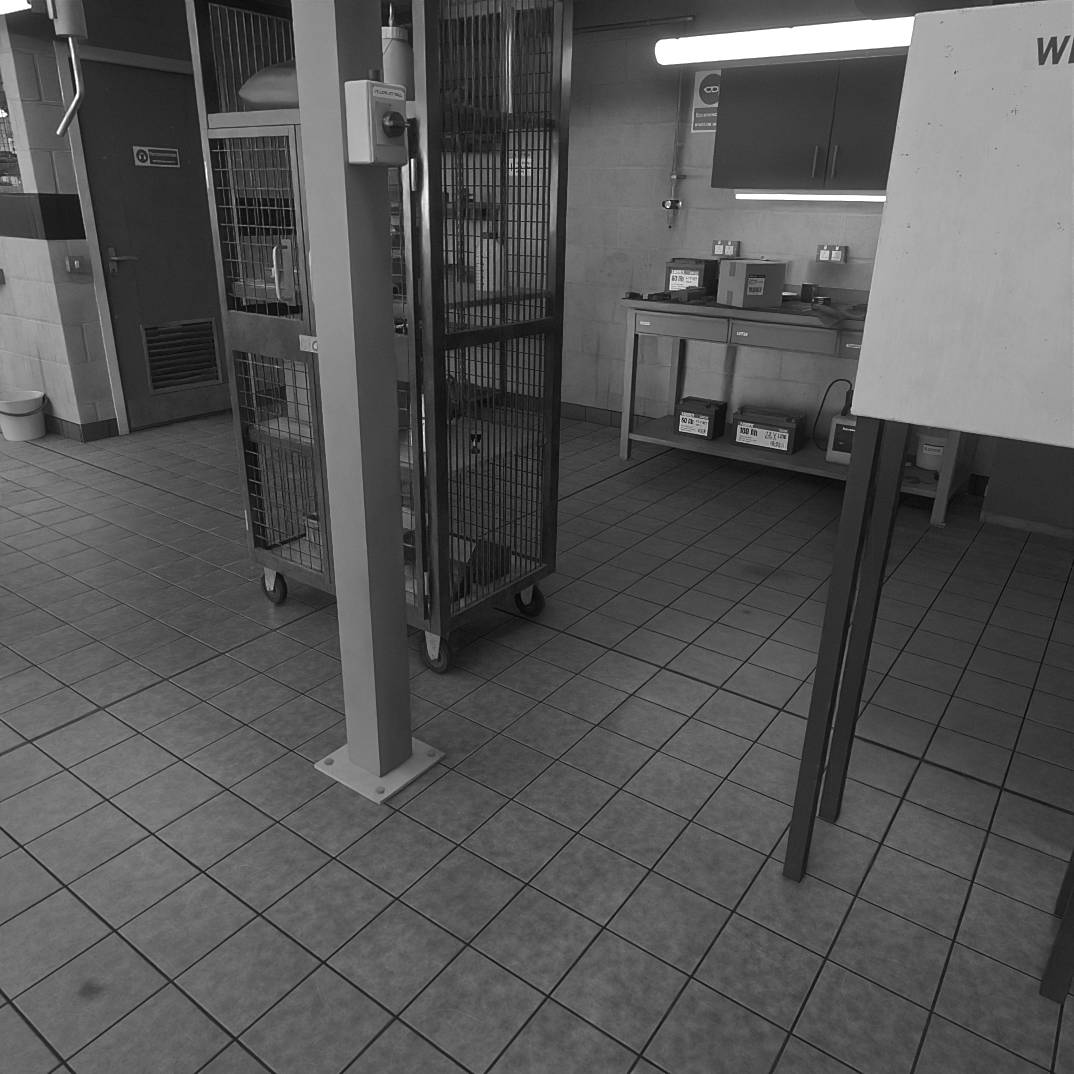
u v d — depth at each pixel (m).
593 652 2.748
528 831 1.960
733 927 1.711
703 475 4.578
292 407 2.815
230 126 2.373
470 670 2.627
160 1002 1.525
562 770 2.173
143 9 4.642
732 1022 1.512
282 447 2.661
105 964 1.598
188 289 5.238
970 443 4.243
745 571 3.384
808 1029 1.502
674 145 4.696
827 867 1.872
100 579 3.189
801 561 3.491
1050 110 1.181
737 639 2.851
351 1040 1.465
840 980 1.599
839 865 1.879
